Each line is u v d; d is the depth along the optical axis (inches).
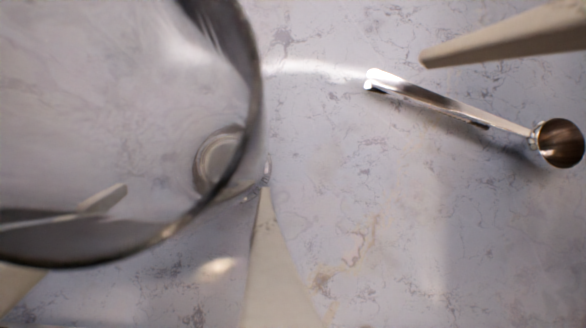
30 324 8.58
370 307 9.17
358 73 10.21
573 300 9.47
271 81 10.04
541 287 9.48
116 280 8.97
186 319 8.90
